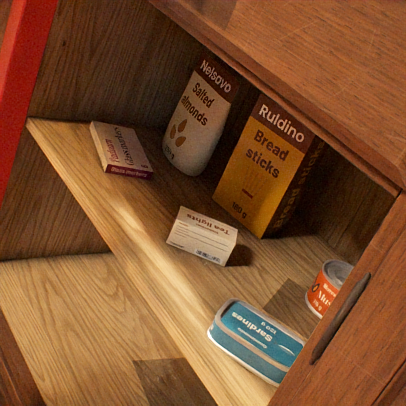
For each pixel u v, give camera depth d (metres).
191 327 0.679
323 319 0.474
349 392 0.430
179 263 0.776
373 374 0.415
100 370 0.984
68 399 0.912
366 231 0.937
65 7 0.891
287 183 0.869
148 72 1.044
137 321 1.118
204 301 0.729
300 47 0.463
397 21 0.399
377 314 0.412
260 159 0.895
